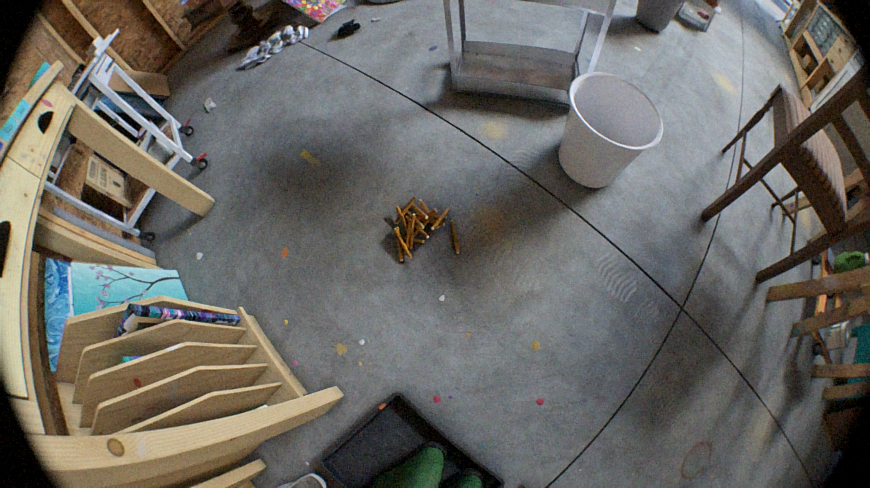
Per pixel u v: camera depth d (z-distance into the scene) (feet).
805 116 1.080
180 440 0.689
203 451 0.797
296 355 2.516
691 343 2.075
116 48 3.670
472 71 3.319
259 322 2.664
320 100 3.597
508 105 3.183
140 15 3.699
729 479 1.334
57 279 1.187
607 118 2.600
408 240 2.710
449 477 1.995
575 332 2.316
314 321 2.612
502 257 2.618
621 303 2.334
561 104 3.066
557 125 3.024
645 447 1.819
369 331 2.531
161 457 0.537
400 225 2.833
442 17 3.988
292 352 2.529
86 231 1.859
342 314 2.608
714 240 2.356
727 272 2.215
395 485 1.473
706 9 3.150
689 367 1.999
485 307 2.491
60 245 1.324
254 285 2.809
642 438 1.861
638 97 2.127
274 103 3.753
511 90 3.058
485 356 2.352
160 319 1.475
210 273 2.933
